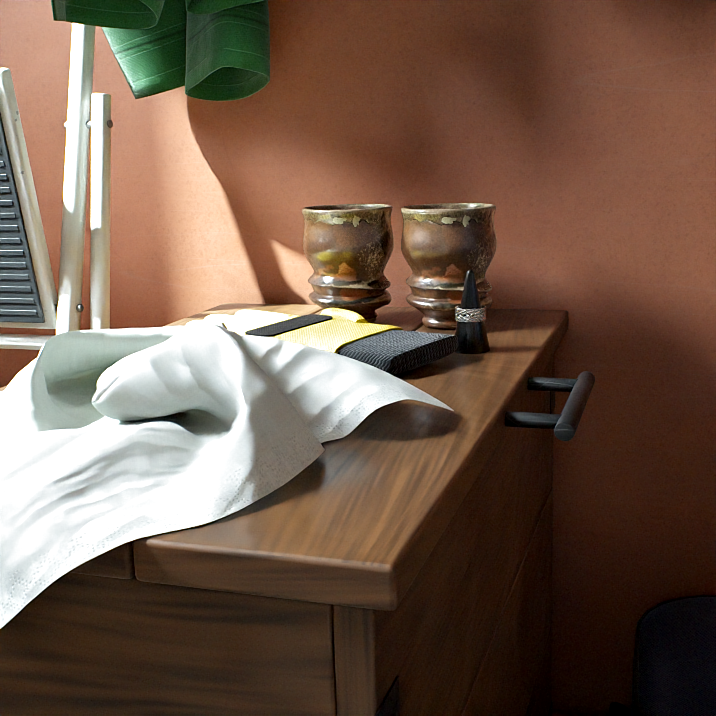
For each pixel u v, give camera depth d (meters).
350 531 0.417
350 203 0.971
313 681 0.413
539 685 0.902
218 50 0.862
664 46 0.853
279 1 0.950
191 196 1.023
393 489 0.464
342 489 0.467
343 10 0.933
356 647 0.403
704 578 0.940
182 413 0.600
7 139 0.890
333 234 0.839
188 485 0.459
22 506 0.441
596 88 0.877
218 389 0.540
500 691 0.699
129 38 0.933
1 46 1.055
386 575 0.383
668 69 0.855
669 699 0.712
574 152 0.895
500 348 0.760
